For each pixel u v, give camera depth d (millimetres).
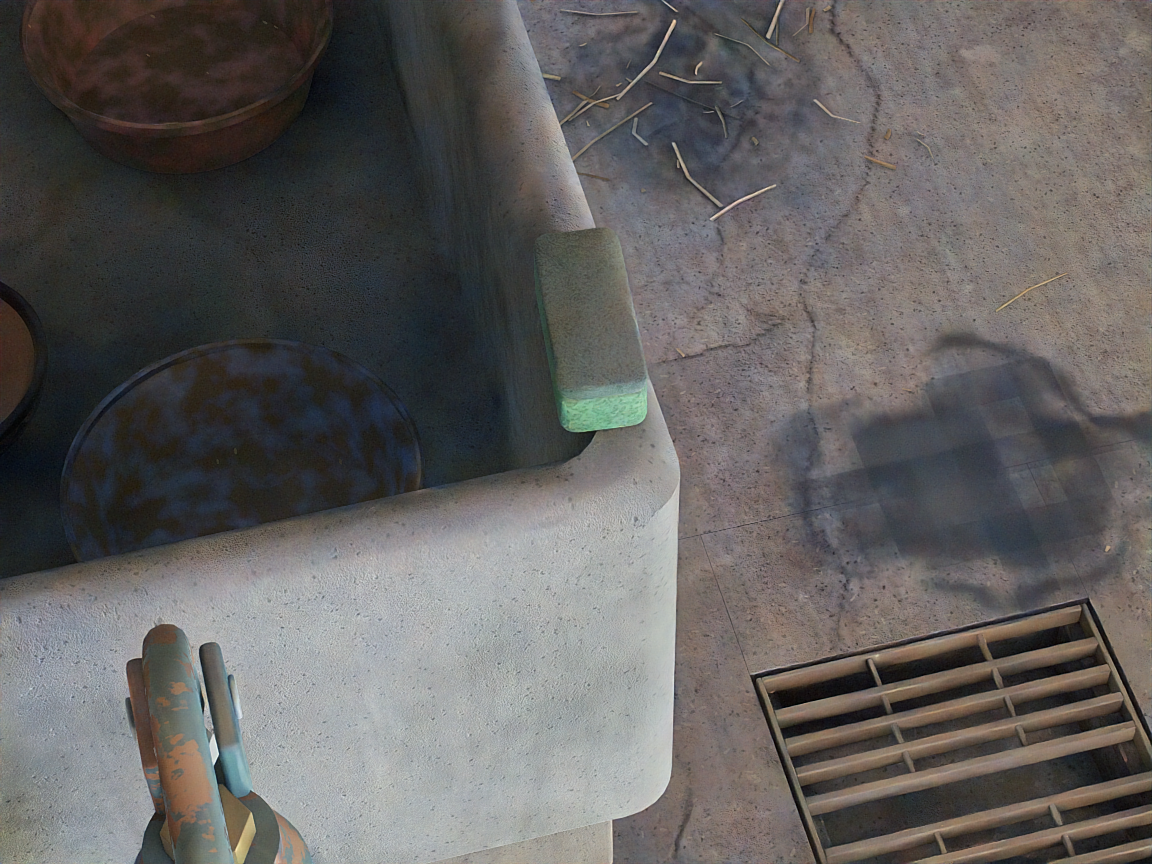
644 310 2320
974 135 2453
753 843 1976
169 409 1373
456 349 1445
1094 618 2112
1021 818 2003
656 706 1235
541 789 1262
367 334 1453
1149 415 2235
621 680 1200
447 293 1472
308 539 1082
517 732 1213
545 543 1096
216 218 1511
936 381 2262
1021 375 2265
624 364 1098
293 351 1372
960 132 2456
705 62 2522
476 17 1283
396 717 1175
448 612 1118
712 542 2156
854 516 2170
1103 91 2488
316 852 1253
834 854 1970
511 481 1099
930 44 2533
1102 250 2357
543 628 1148
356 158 1541
